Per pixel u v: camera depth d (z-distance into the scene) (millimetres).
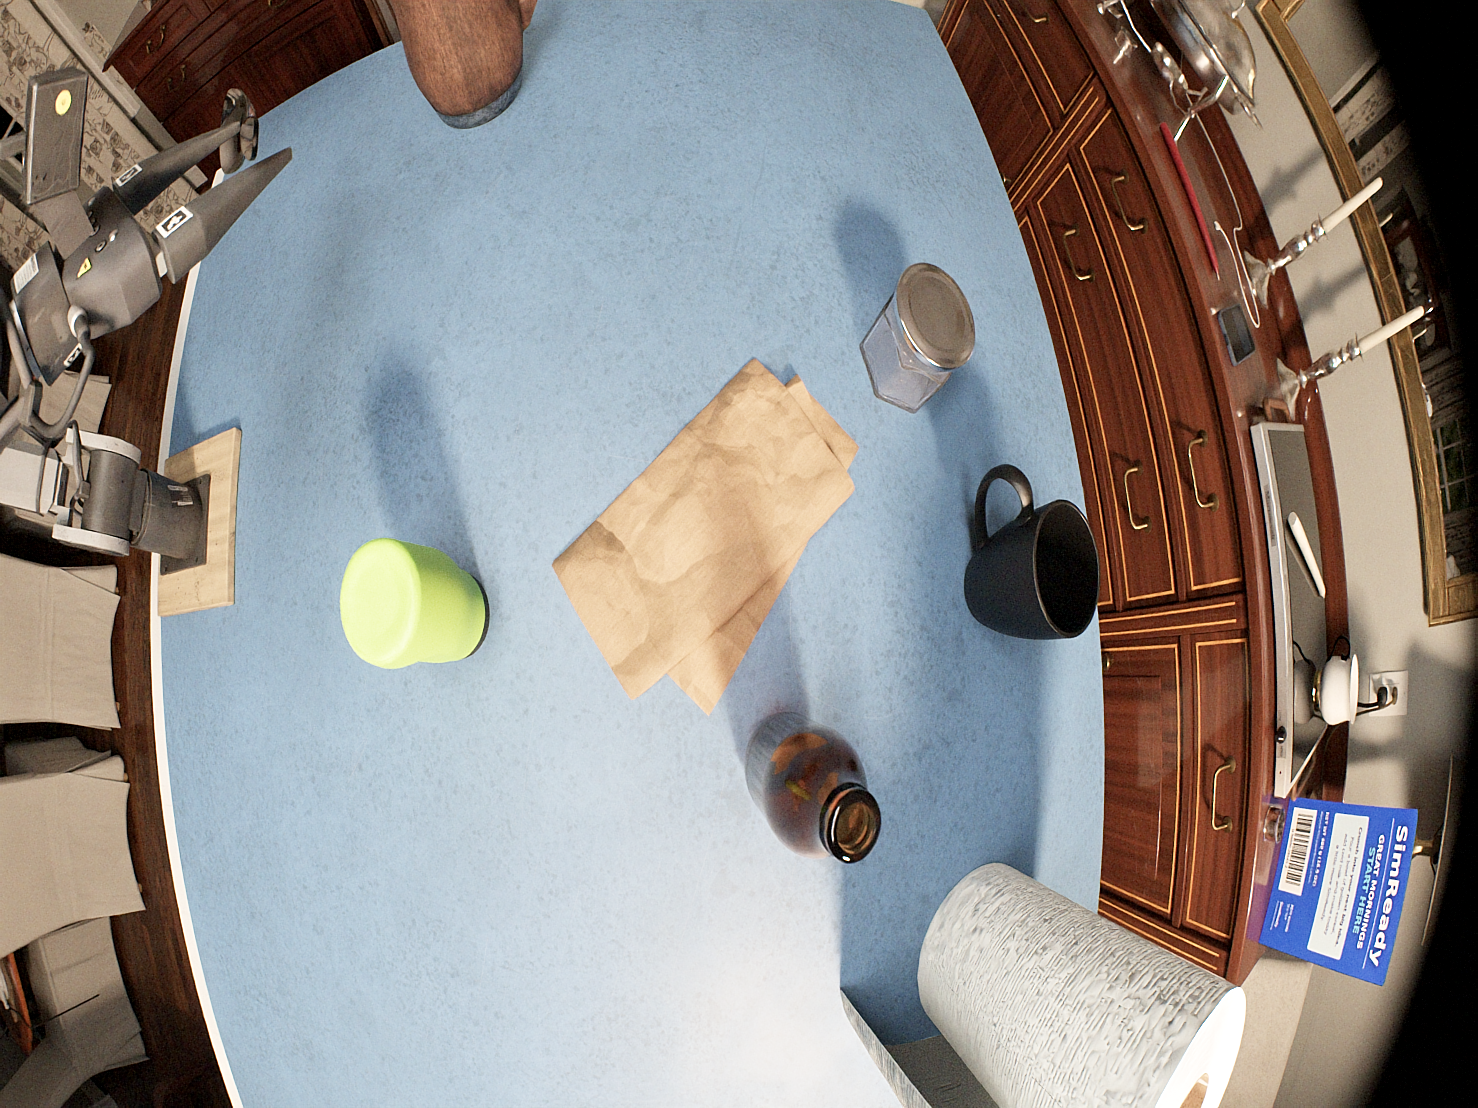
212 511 398
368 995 365
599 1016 369
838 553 410
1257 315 416
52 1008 585
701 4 479
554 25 475
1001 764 392
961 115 468
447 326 430
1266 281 400
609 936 378
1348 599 299
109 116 761
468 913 378
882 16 486
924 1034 364
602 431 419
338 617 402
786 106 460
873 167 453
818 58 471
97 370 1369
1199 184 443
